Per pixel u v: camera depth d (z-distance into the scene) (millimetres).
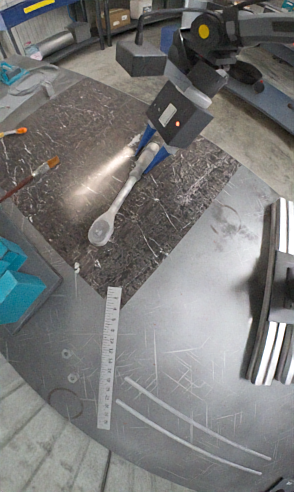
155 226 405
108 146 457
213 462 265
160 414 306
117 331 351
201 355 341
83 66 1873
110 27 1850
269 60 2167
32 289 306
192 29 192
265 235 408
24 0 833
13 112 503
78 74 554
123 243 394
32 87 529
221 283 379
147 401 314
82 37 1758
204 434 291
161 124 336
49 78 549
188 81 257
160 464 267
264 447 270
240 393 317
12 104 512
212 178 439
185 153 456
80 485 166
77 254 386
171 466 265
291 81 2018
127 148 456
